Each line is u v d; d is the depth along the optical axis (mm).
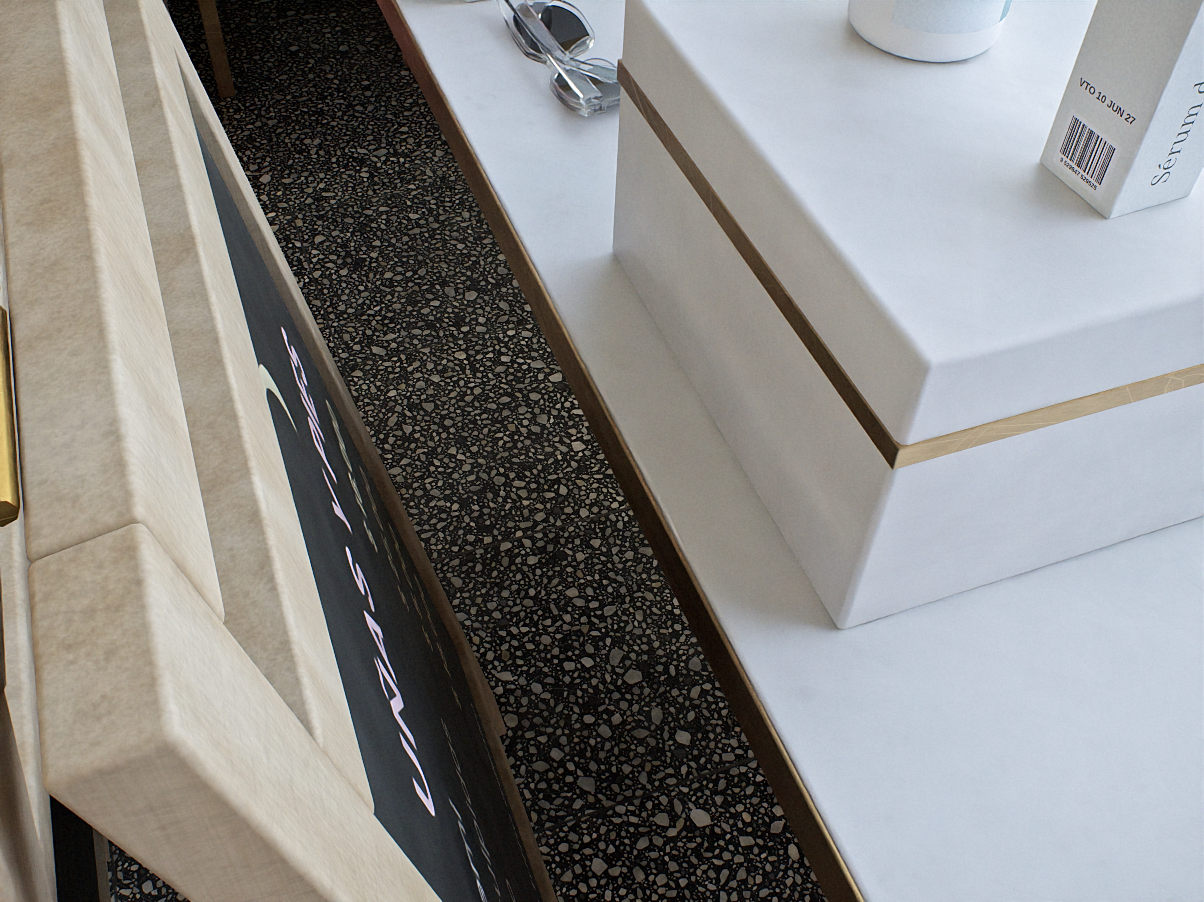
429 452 1272
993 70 453
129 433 195
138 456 193
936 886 383
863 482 397
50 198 237
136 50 431
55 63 268
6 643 266
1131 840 396
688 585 467
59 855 402
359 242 1505
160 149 390
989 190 401
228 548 284
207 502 294
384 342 1384
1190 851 394
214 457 303
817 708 425
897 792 405
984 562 447
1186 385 404
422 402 1322
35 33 278
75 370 205
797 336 418
